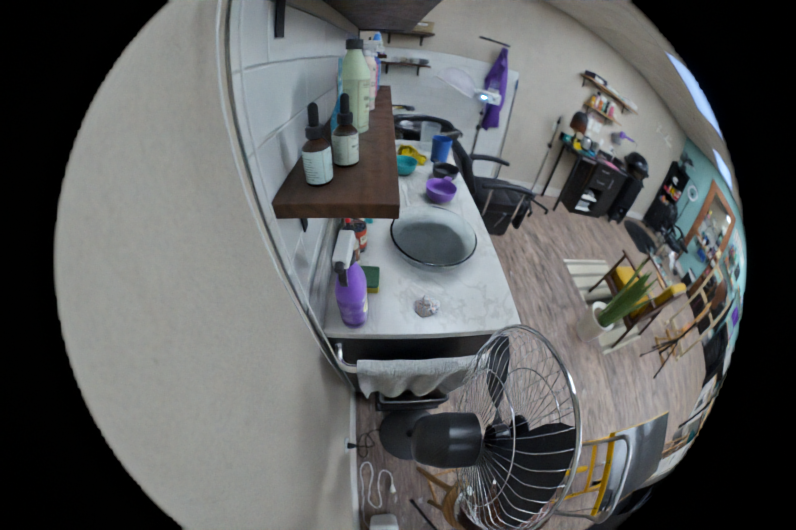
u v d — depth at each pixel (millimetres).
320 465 384
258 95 186
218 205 161
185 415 89
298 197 276
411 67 1734
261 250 255
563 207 2749
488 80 1763
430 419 307
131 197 63
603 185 2220
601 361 1304
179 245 115
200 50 72
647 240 2660
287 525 139
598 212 2580
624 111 1628
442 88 1905
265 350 251
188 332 119
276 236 299
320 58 353
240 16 56
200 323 136
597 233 2466
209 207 148
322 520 266
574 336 1471
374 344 567
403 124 1668
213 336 151
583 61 1352
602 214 2605
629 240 2525
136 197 67
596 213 2596
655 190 2552
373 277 584
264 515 111
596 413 1020
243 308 209
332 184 299
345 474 648
